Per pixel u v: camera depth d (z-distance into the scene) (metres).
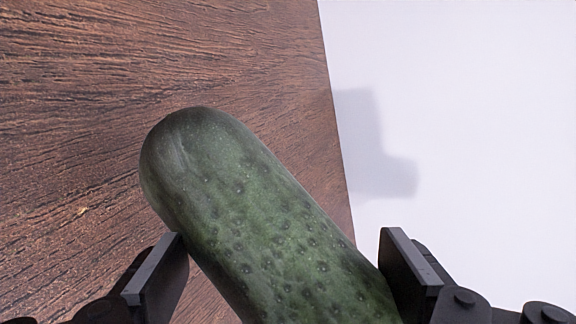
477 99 0.385
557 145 0.358
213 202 0.107
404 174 0.458
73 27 0.176
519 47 0.351
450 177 0.426
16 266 0.150
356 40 0.439
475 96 0.385
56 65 0.168
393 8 0.404
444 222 0.448
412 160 0.446
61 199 0.167
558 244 0.385
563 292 0.397
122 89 0.198
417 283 0.090
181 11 0.241
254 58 0.317
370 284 0.108
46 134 0.162
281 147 0.351
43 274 0.158
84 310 0.078
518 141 0.376
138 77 0.208
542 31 0.338
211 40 0.267
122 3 0.201
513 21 0.348
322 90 0.451
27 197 0.154
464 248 0.444
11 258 0.148
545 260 0.397
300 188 0.124
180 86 0.236
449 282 0.094
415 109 0.425
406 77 0.419
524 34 0.346
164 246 0.108
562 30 0.330
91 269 0.177
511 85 0.364
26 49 0.157
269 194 0.111
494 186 0.402
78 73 0.177
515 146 0.379
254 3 0.322
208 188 0.108
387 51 0.422
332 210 0.458
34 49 0.160
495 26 0.357
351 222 0.520
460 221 0.436
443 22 0.381
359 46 0.439
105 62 0.190
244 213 0.106
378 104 0.448
